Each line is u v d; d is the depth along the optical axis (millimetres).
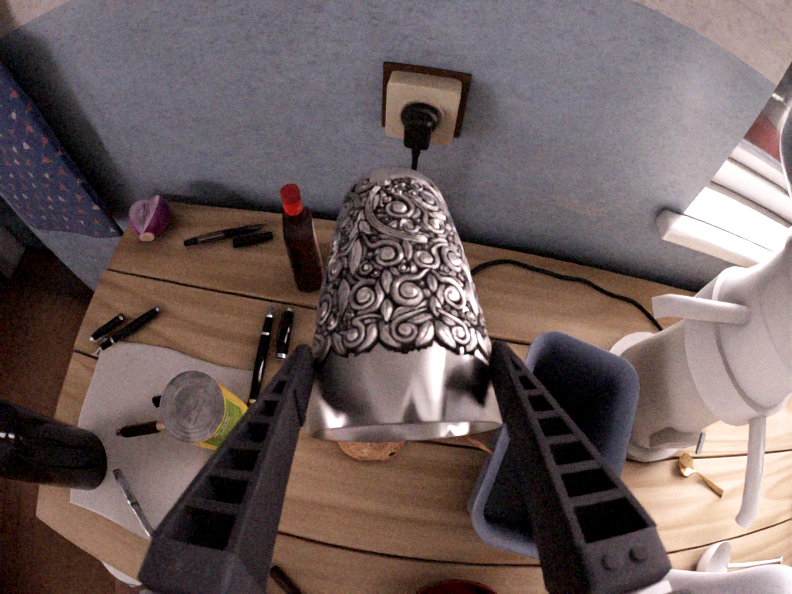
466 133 434
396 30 328
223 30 337
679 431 373
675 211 451
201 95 424
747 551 357
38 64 341
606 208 487
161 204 539
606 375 379
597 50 294
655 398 384
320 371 150
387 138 463
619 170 423
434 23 314
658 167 397
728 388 263
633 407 343
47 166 471
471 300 161
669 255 535
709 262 519
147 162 552
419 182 184
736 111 281
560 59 317
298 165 529
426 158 482
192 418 363
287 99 425
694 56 253
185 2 299
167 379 479
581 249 579
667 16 230
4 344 1262
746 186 459
